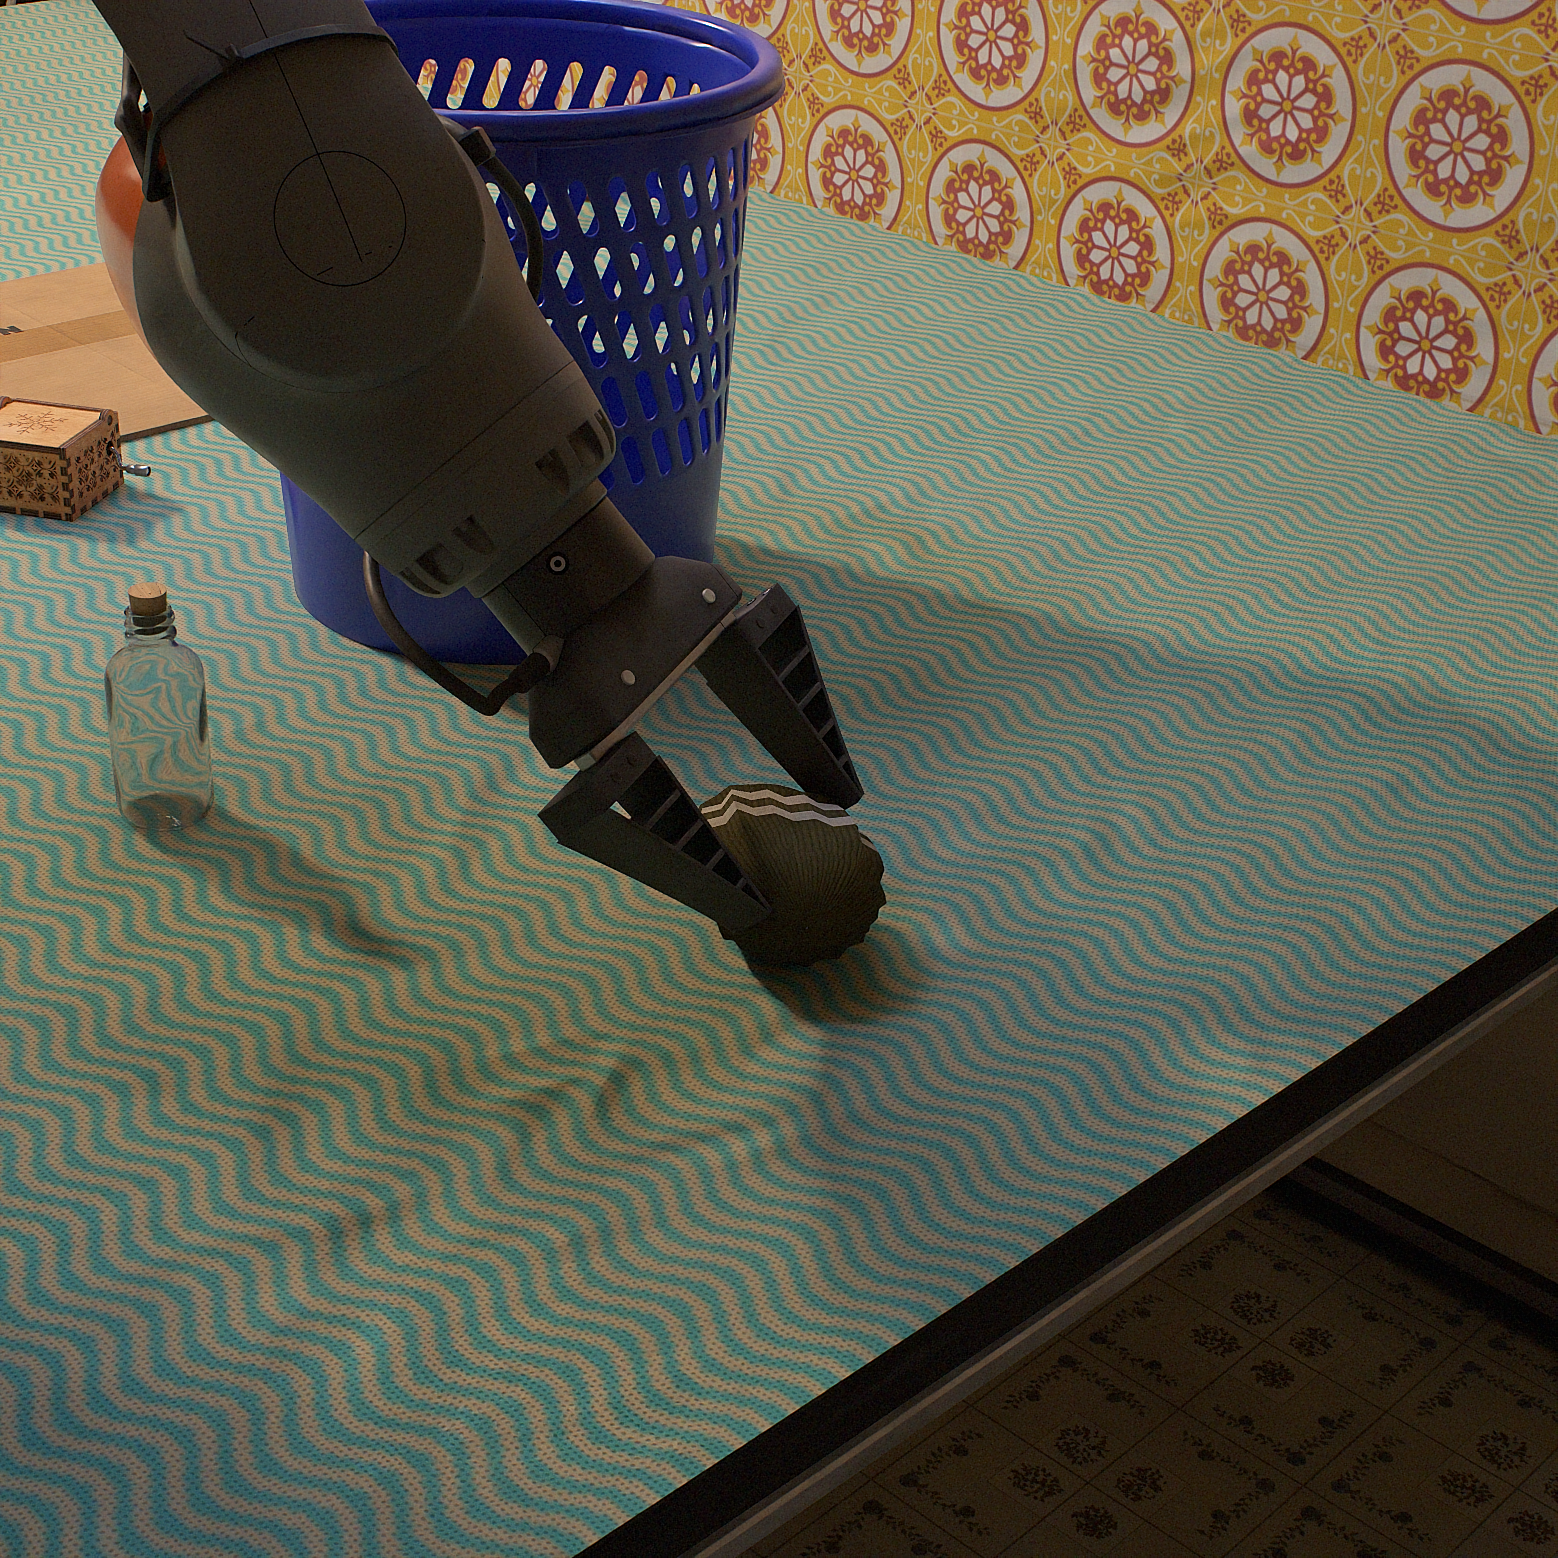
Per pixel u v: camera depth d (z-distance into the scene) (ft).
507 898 3.254
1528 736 3.772
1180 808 3.534
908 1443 6.212
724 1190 2.732
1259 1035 3.035
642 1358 2.490
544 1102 2.863
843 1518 5.980
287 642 3.905
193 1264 2.590
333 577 3.884
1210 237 5.371
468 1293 2.566
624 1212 2.692
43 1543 2.244
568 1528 2.284
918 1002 3.073
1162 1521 6.007
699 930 3.202
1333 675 3.935
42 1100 2.831
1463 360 5.019
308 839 3.370
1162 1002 3.092
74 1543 2.245
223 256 2.654
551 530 2.930
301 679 3.793
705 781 3.554
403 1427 2.392
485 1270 2.599
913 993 3.090
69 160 6.346
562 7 4.101
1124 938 3.221
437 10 4.087
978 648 3.976
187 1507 2.289
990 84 5.676
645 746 2.940
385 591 3.829
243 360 2.743
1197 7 5.213
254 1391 2.427
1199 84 5.269
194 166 2.644
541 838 3.395
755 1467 2.418
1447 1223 6.668
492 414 2.846
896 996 3.083
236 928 3.166
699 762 3.604
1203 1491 6.101
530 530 2.898
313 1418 2.398
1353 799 3.576
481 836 3.394
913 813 3.493
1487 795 3.601
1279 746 3.713
